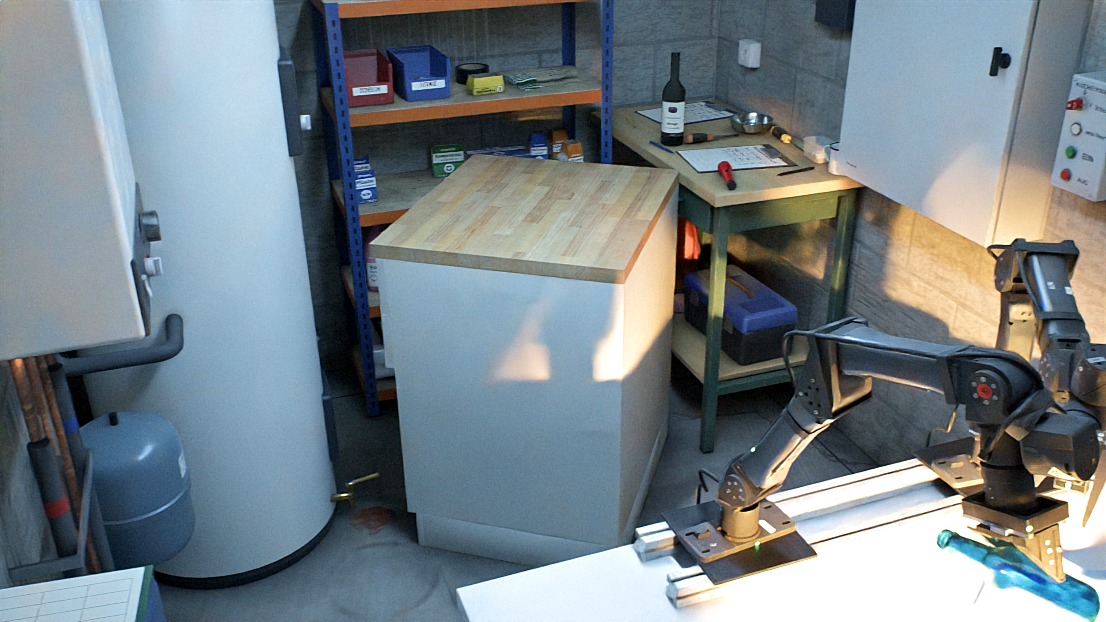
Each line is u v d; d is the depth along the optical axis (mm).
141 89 2162
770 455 1511
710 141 3377
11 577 1757
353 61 3317
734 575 1572
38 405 1770
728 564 1595
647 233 2614
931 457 1852
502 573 2812
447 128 3601
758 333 3273
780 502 1746
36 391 1759
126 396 2501
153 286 2354
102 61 1639
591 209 2728
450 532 2869
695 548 1615
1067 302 1509
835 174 3052
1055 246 1571
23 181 1473
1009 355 1178
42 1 1387
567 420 2593
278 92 2443
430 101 3206
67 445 1933
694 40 3783
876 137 2725
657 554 1674
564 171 3018
